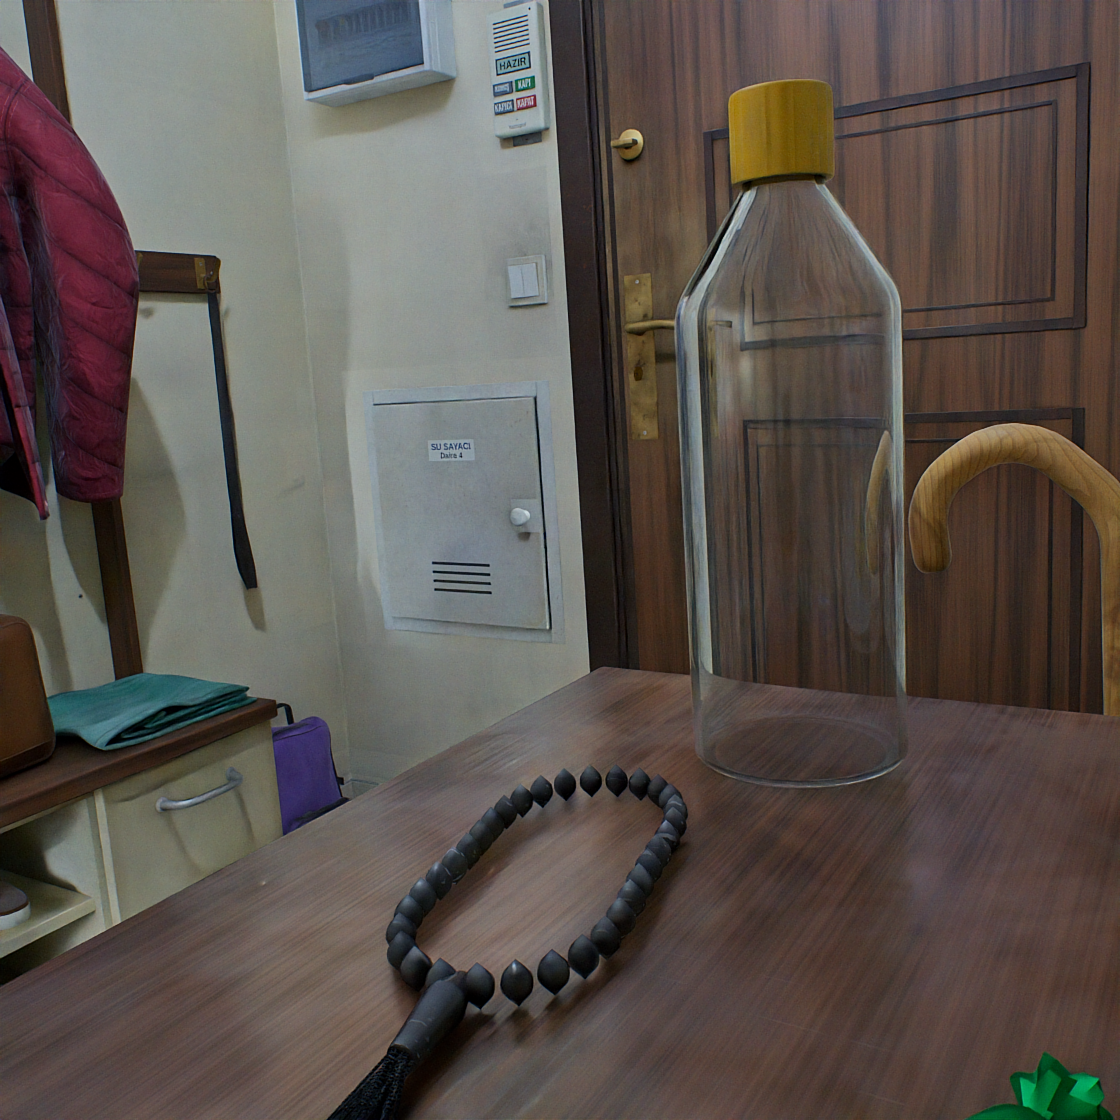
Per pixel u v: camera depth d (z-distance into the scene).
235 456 2.137
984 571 1.674
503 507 2.090
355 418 2.261
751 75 1.722
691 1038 0.201
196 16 2.024
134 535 1.948
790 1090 0.185
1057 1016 0.200
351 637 2.376
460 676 2.238
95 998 0.227
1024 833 0.275
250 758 1.706
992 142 1.564
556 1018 0.209
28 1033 0.216
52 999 0.228
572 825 0.297
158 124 1.962
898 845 0.273
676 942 0.234
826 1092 0.184
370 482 2.271
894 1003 0.207
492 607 2.145
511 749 0.360
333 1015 0.215
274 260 2.206
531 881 0.266
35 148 1.528
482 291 2.047
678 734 0.364
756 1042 0.198
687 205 1.814
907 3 1.589
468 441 2.104
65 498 1.810
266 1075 0.198
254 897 0.267
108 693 1.728
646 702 0.401
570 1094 0.187
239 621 2.160
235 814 1.684
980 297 1.608
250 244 2.152
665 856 0.263
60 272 1.586
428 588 2.220
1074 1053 0.189
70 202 1.555
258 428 2.185
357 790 2.435
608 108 1.854
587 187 1.886
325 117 2.164
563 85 1.875
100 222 1.584
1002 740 0.340
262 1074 0.198
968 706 0.373
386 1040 0.206
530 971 0.214
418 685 2.301
